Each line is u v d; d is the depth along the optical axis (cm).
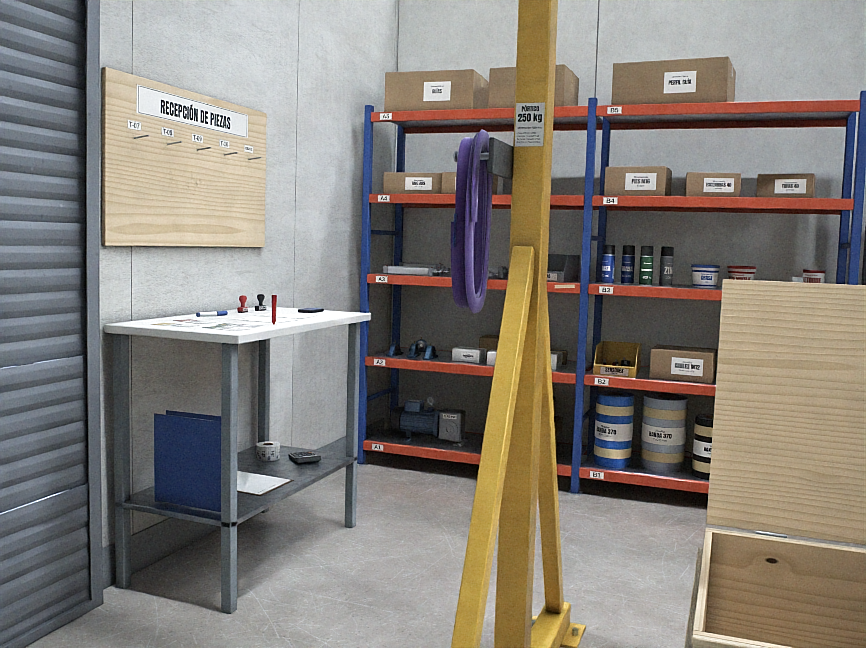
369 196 443.5
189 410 326.2
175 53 304.7
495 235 483.9
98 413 266.7
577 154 463.1
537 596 291.4
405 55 495.9
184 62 310.0
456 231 184.8
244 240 352.2
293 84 385.9
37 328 244.5
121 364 278.3
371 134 442.1
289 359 398.1
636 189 399.6
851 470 212.9
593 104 397.2
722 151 435.3
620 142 454.1
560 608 257.2
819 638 211.2
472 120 447.6
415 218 501.3
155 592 284.2
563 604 261.7
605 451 415.1
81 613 263.0
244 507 282.3
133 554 298.4
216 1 326.1
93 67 255.2
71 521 259.4
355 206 456.0
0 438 233.2
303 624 264.5
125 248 286.4
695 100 384.3
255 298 366.6
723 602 219.4
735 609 218.4
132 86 281.6
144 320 293.0
